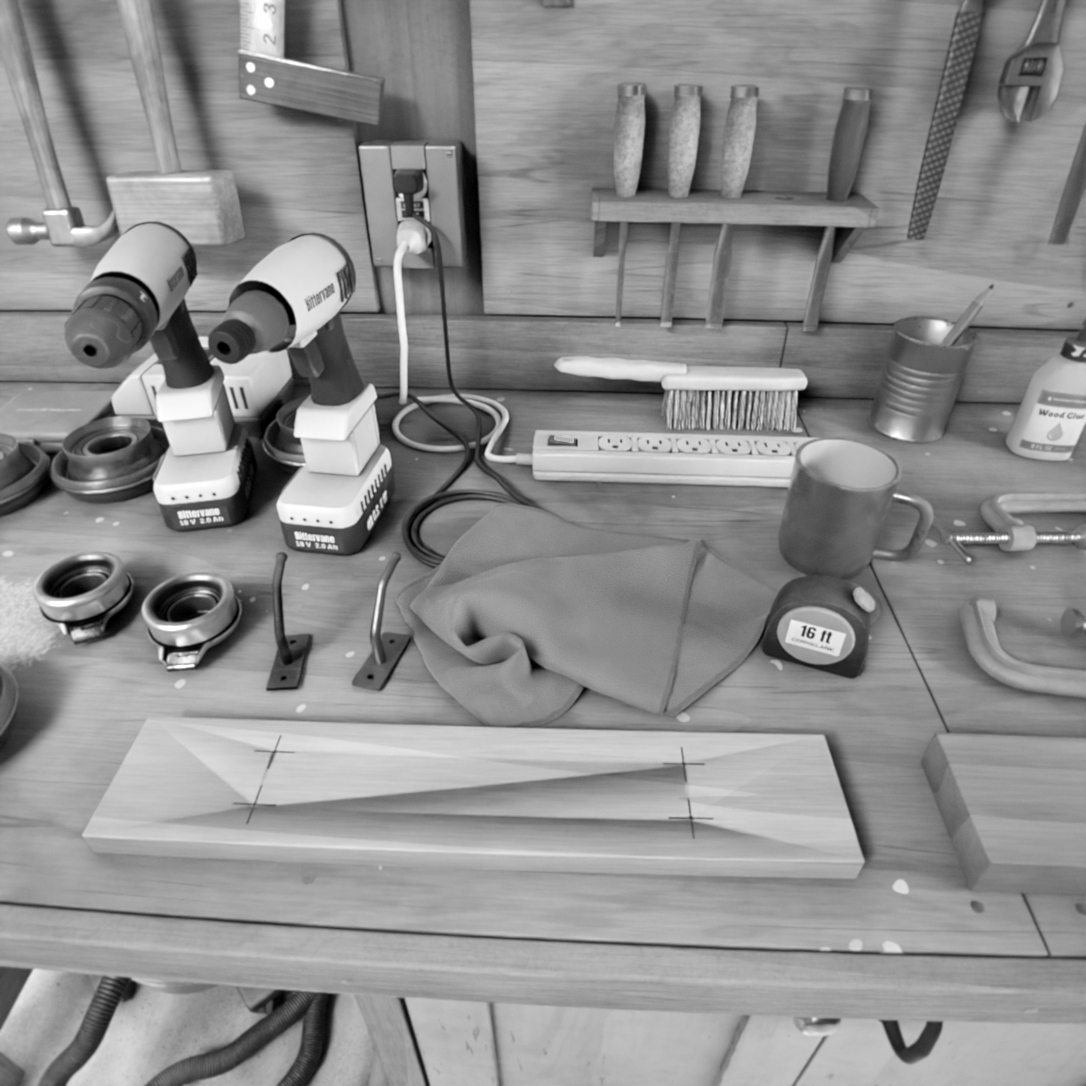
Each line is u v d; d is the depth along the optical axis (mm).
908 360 781
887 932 396
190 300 896
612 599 600
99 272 530
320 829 425
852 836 421
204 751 468
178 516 672
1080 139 704
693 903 410
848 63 716
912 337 834
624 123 718
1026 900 409
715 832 424
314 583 629
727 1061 666
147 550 665
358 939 394
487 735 479
